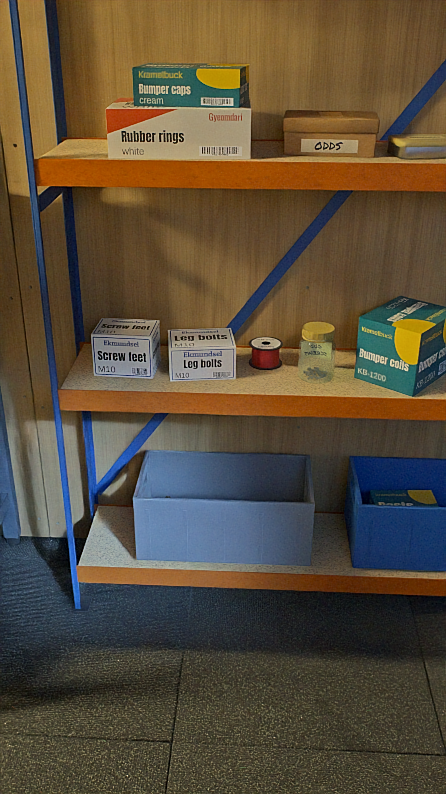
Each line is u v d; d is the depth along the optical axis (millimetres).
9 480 1835
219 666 1572
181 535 1637
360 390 1475
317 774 1352
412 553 1626
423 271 1577
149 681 1537
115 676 1548
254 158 1297
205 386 1489
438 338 1459
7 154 1515
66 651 1608
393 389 1471
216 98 1259
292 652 1607
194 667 1570
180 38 1403
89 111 1470
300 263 1583
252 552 1648
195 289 1621
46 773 1353
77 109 1469
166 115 1260
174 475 1797
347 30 1383
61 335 1686
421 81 1414
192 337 1527
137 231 1571
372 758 1381
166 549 1657
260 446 1788
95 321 1667
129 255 1595
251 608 1723
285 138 1308
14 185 1542
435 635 1651
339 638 1642
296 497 1806
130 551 1714
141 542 1652
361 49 1395
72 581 1679
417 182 1258
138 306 1646
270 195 1524
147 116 1262
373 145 1295
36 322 1675
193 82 1253
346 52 1399
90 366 1570
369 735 1425
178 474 1795
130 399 1470
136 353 1497
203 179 1274
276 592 1771
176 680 1540
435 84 1410
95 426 1787
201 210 1545
